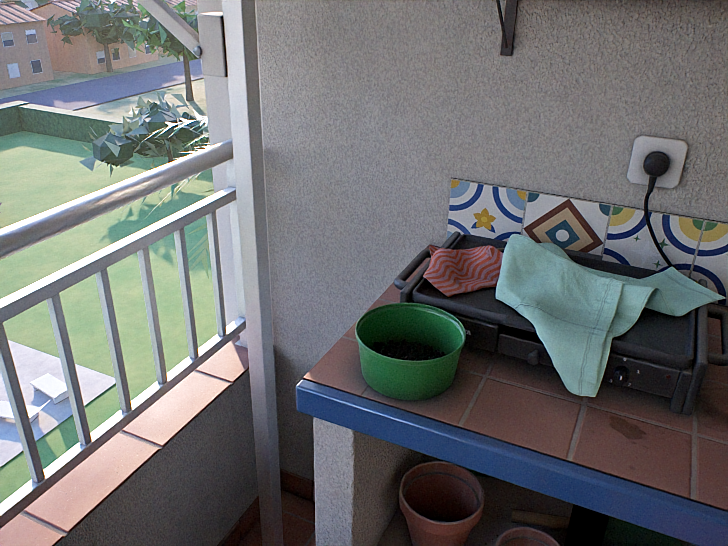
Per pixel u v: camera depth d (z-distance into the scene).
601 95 1.098
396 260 1.412
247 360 1.616
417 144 1.280
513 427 0.846
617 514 0.769
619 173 1.138
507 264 1.021
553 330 0.887
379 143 1.314
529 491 1.307
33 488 1.110
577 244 1.214
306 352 1.642
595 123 1.121
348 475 0.983
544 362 0.939
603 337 0.877
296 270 1.546
